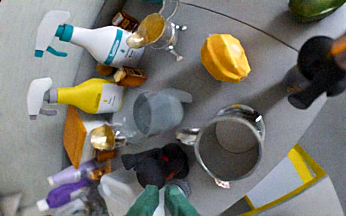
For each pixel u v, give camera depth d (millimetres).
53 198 424
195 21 280
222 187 270
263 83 223
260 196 770
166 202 159
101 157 386
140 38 262
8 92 269
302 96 96
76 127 370
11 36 202
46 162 533
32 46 271
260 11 209
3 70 227
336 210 207
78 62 428
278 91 210
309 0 118
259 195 774
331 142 681
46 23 157
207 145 205
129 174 330
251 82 234
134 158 231
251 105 237
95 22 375
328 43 61
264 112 226
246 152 239
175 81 315
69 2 278
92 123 402
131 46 245
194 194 304
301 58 89
